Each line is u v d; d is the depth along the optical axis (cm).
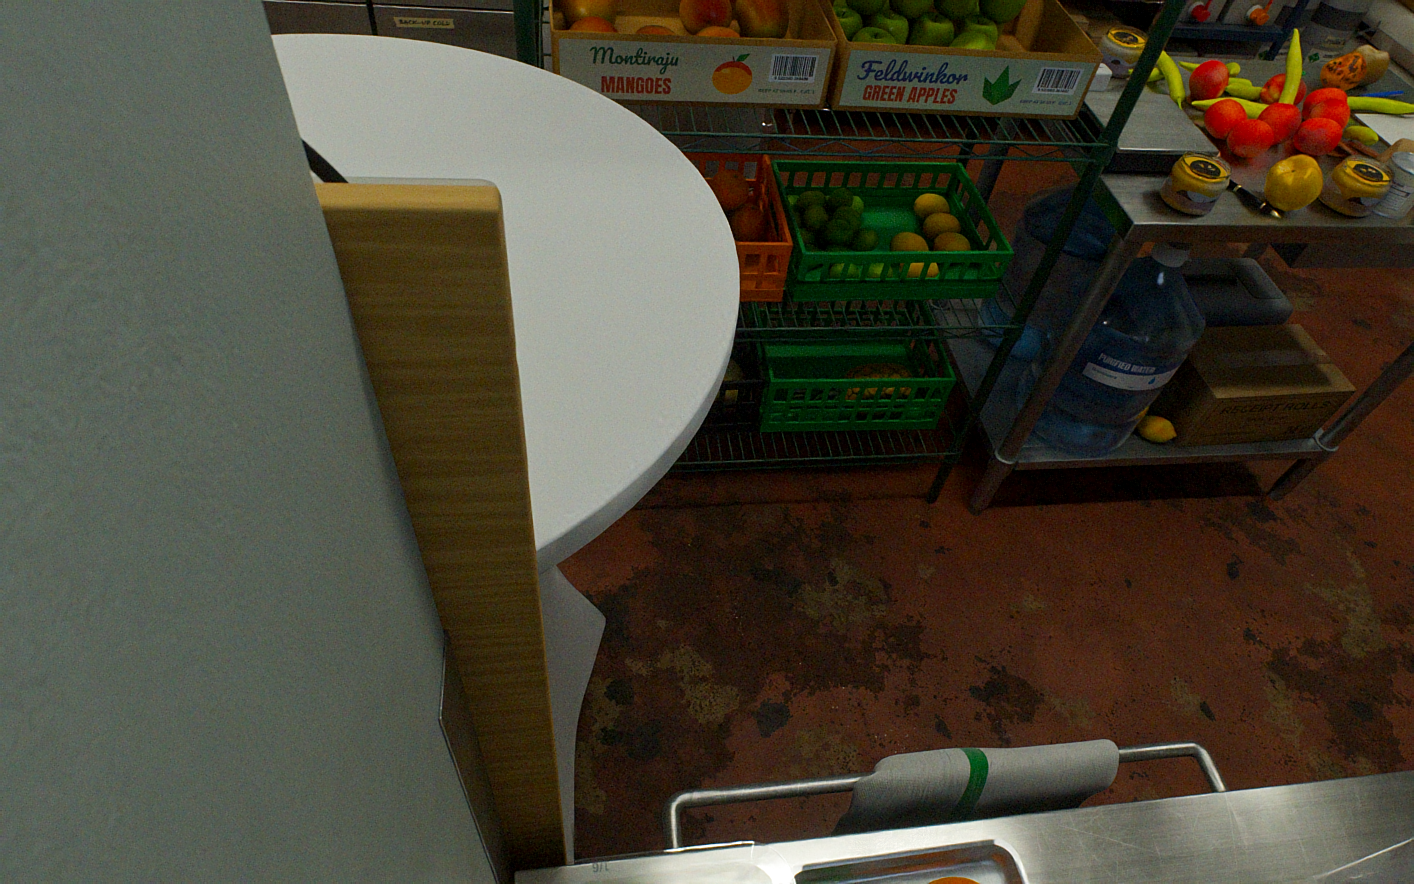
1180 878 68.4
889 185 295.5
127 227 12.7
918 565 194.0
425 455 31.5
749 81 125.1
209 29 15.9
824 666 175.4
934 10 151.7
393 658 29.8
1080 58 128.8
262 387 18.1
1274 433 199.8
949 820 77.5
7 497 9.9
